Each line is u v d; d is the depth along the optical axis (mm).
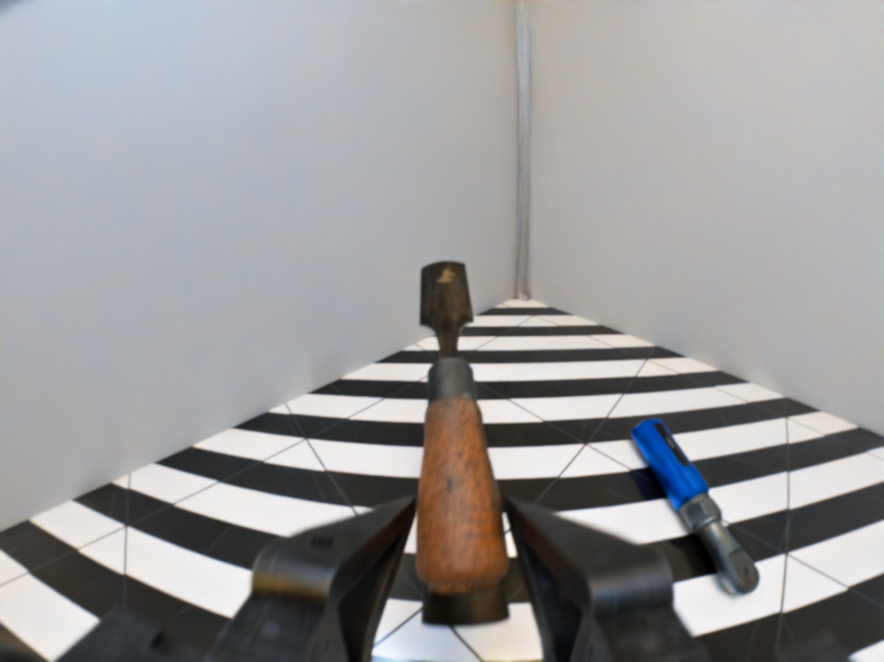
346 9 308
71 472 252
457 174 540
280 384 445
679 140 399
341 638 52
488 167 584
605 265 591
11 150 151
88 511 247
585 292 649
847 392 296
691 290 471
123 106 206
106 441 281
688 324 492
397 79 399
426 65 418
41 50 139
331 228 424
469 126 518
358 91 371
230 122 286
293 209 378
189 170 276
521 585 224
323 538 68
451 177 534
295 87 317
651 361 510
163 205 269
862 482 217
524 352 565
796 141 272
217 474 329
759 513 231
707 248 427
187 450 359
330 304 463
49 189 184
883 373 252
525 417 419
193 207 293
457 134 508
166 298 302
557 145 571
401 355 575
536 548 81
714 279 433
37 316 204
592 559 56
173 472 322
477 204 599
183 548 236
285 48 288
